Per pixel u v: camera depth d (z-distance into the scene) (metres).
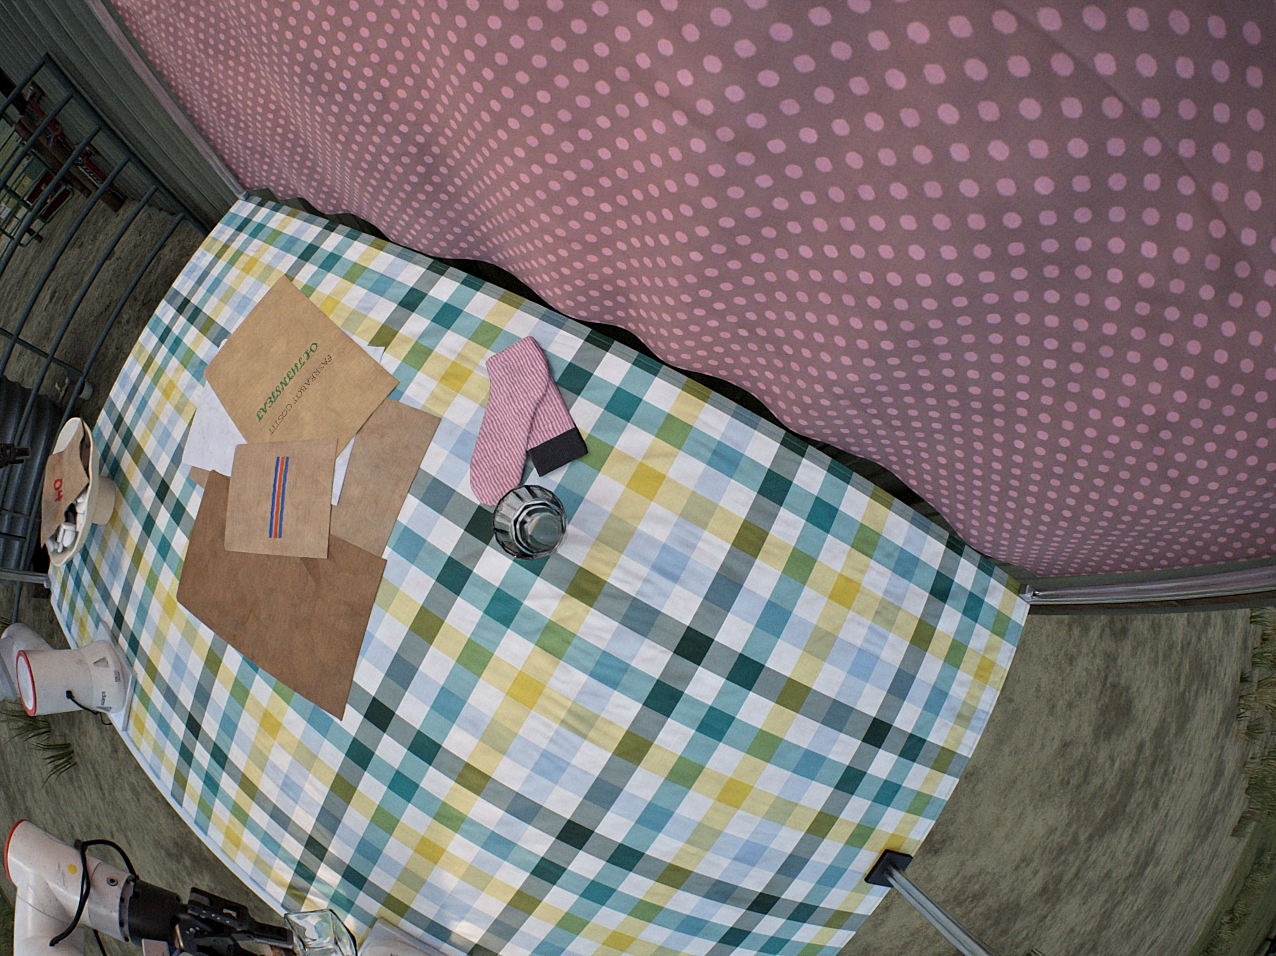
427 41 0.258
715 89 0.216
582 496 0.560
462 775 0.479
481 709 0.500
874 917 1.011
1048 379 0.266
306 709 0.490
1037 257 0.190
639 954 0.413
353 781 0.469
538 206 0.418
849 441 0.546
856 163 0.225
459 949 0.406
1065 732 1.143
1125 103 0.071
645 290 0.489
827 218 0.282
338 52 0.278
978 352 0.299
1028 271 0.204
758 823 0.466
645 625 0.526
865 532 0.551
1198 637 1.168
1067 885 0.911
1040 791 1.087
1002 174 0.159
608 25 0.205
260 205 0.696
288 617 0.517
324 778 0.467
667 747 0.492
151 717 0.461
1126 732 1.100
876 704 0.499
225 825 0.428
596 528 0.551
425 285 0.630
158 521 0.542
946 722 0.489
